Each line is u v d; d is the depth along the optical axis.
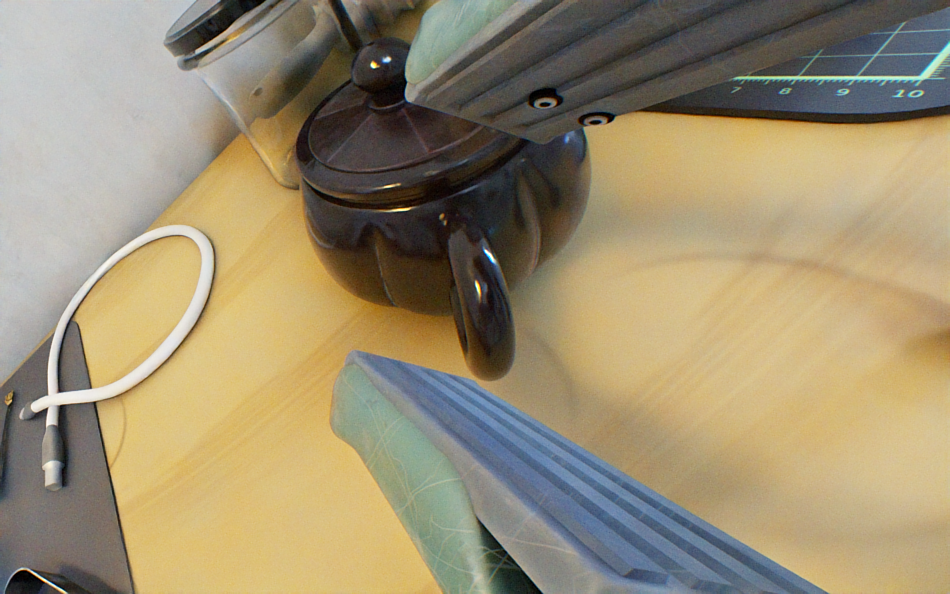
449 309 0.078
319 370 0.125
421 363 0.095
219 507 0.128
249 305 0.171
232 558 0.112
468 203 0.059
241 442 0.137
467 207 0.059
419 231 0.069
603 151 0.063
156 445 0.171
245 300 0.175
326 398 0.117
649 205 0.050
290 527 0.103
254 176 0.221
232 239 0.207
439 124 0.061
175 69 0.236
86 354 0.269
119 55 0.226
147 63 0.231
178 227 0.248
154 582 0.129
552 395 0.060
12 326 0.339
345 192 0.081
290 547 0.099
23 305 0.329
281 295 0.158
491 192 0.055
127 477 0.174
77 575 0.158
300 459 0.114
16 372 0.349
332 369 0.121
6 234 0.291
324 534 0.093
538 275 0.072
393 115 0.071
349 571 0.082
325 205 0.093
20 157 0.259
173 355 0.197
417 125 0.065
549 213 0.052
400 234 0.074
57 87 0.234
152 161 0.274
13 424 0.296
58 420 0.247
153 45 0.224
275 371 0.141
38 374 0.309
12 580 0.161
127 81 0.237
